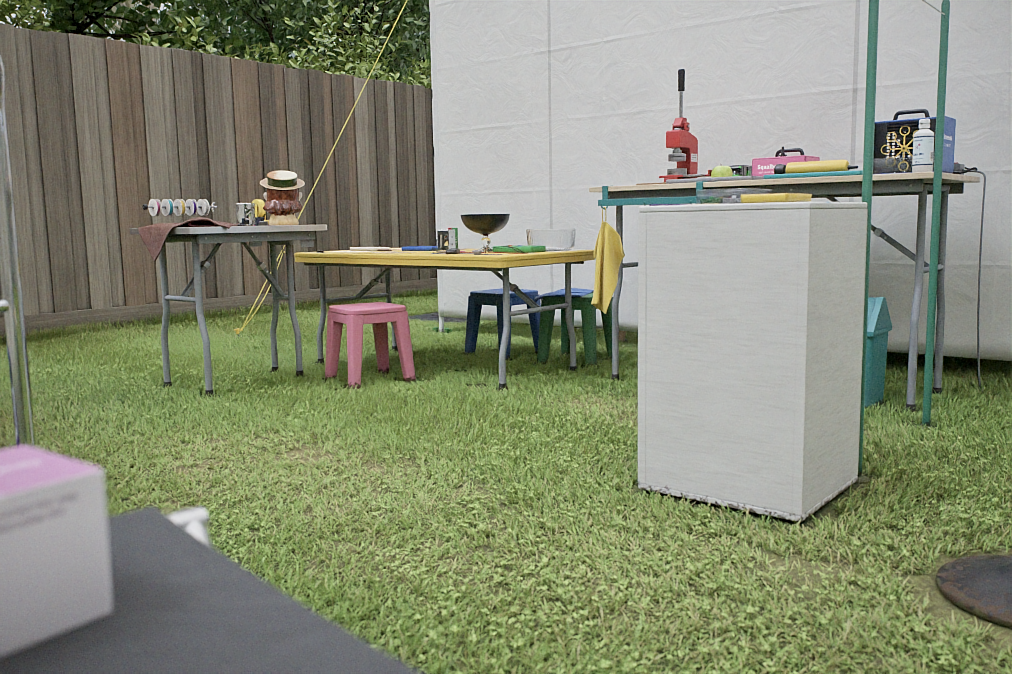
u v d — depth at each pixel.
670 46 3.757
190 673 0.350
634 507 1.862
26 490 0.368
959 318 3.157
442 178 4.690
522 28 4.244
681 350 1.877
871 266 3.329
